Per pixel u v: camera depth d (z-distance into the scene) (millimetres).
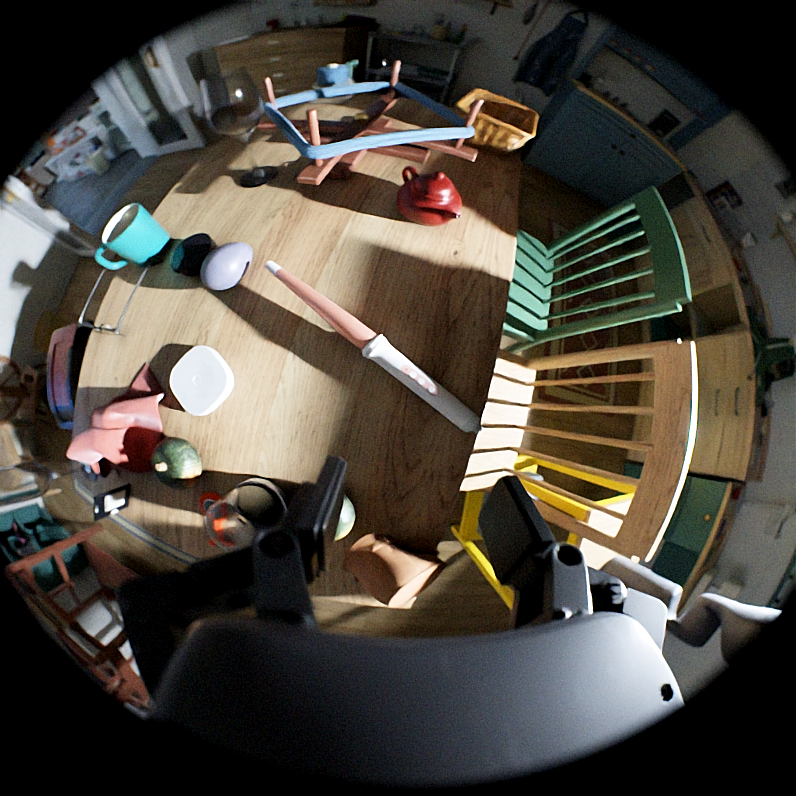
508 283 347
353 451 299
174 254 255
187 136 819
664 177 782
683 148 562
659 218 305
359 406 304
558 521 397
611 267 1327
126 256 217
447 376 322
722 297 710
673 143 562
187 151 962
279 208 307
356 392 305
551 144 1034
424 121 368
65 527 609
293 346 298
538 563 58
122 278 258
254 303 294
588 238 533
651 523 231
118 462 204
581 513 392
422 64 760
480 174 366
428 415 315
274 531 55
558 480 1138
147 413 233
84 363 236
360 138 224
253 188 303
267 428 286
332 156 257
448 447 315
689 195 928
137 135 603
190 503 258
